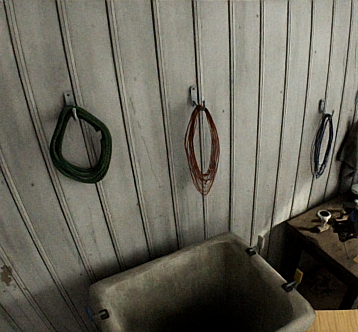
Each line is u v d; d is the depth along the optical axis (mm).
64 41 718
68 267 1031
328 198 1646
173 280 1103
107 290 963
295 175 1400
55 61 734
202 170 1116
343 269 1196
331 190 1624
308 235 1376
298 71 1129
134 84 862
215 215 1261
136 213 1067
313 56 1132
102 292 942
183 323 1280
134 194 1028
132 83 858
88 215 980
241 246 1093
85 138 859
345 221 1201
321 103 1258
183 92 946
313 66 1155
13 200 836
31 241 919
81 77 784
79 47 746
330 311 1183
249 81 1044
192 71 928
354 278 1148
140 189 1025
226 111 1054
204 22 872
